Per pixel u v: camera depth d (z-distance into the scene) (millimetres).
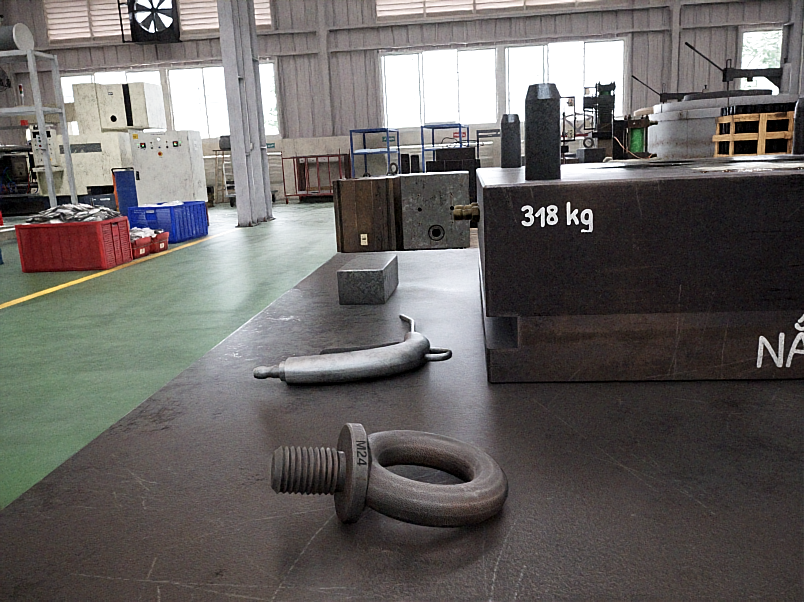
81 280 5595
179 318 4020
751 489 355
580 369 524
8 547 335
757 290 498
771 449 399
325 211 11718
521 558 305
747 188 484
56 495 386
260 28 15383
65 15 15749
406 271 1073
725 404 471
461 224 4561
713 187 486
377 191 4643
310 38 15354
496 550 312
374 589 288
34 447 2231
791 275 494
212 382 573
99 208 6271
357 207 4680
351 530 335
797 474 368
